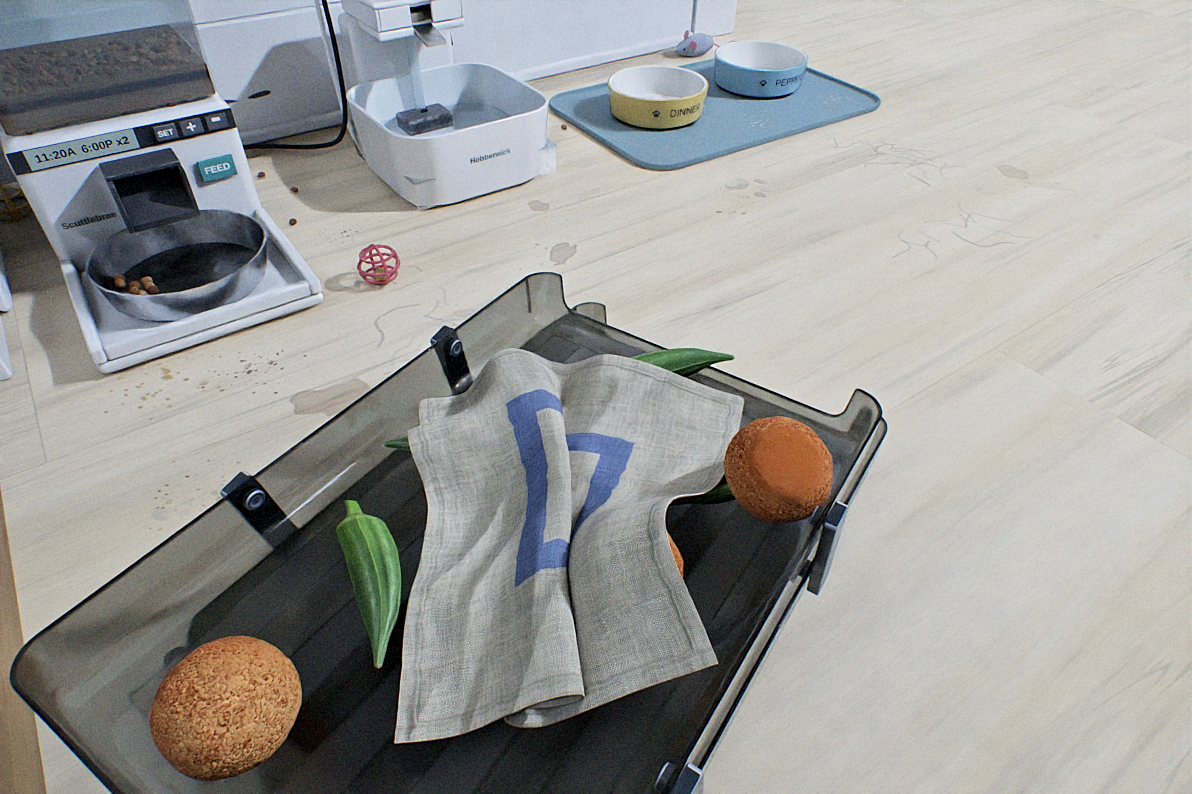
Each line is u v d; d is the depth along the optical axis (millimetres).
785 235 787
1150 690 416
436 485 434
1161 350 644
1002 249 767
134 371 617
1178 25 1352
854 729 399
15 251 756
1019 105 1061
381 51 875
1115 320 676
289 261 701
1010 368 625
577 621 341
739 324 669
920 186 872
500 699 327
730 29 1298
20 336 651
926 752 390
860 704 409
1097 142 967
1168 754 390
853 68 1173
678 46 1193
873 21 1362
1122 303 696
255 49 898
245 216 710
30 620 445
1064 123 1013
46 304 687
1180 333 662
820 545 389
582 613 340
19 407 584
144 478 529
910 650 433
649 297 700
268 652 312
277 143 954
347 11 858
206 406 585
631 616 329
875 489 525
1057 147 955
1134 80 1139
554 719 329
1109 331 664
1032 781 380
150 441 557
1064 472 537
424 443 436
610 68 1168
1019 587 465
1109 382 612
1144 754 390
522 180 859
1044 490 525
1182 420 578
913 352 640
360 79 883
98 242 697
